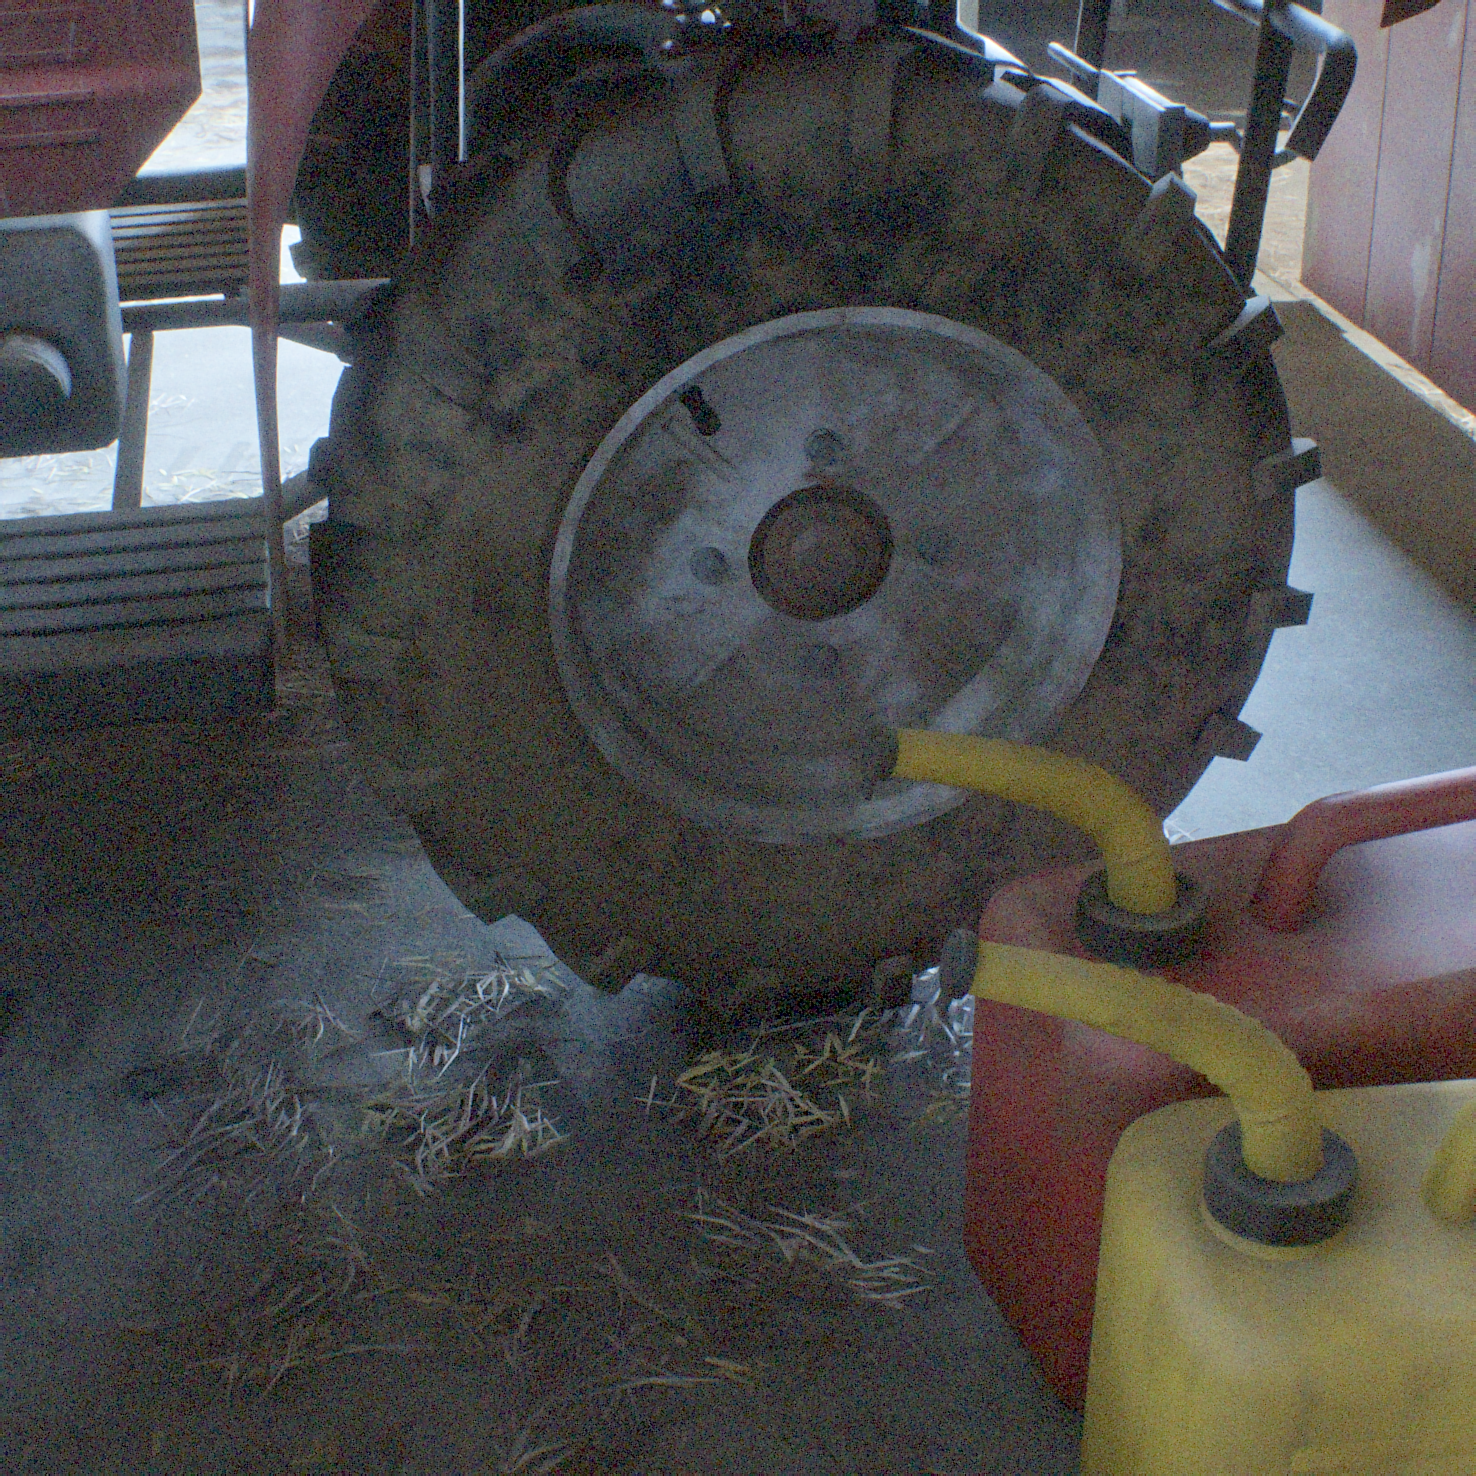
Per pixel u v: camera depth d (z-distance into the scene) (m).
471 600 1.346
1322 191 2.718
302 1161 1.418
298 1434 1.217
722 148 1.255
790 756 1.501
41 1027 1.541
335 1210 1.373
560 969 1.597
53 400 1.569
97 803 1.801
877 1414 1.227
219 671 1.340
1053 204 1.303
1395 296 2.563
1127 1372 1.022
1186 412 1.370
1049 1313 1.204
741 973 1.496
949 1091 1.472
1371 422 2.474
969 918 1.502
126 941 1.631
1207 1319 0.941
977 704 1.497
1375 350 2.674
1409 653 1.996
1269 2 1.627
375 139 2.092
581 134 1.313
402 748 1.388
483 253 1.288
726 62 1.302
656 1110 1.459
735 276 1.291
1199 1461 0.950
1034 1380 1.246
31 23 1.414
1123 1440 1.034
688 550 1.429
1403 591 2.105
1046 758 1.102
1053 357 1.353
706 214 1.270
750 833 1.463
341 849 1.734
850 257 1.299
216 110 3.750
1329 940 1.178
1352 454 2.394
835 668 1.466
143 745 1.881
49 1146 1.431
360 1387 1.248
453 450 1.304
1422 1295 0.946
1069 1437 1.209
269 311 1.237
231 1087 1.483
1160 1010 0.930
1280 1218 0.960
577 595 1.383
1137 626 1.440
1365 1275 0.958
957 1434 1.213
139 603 1.449
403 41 2.059
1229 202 3.204
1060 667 1.458
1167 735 1.465
